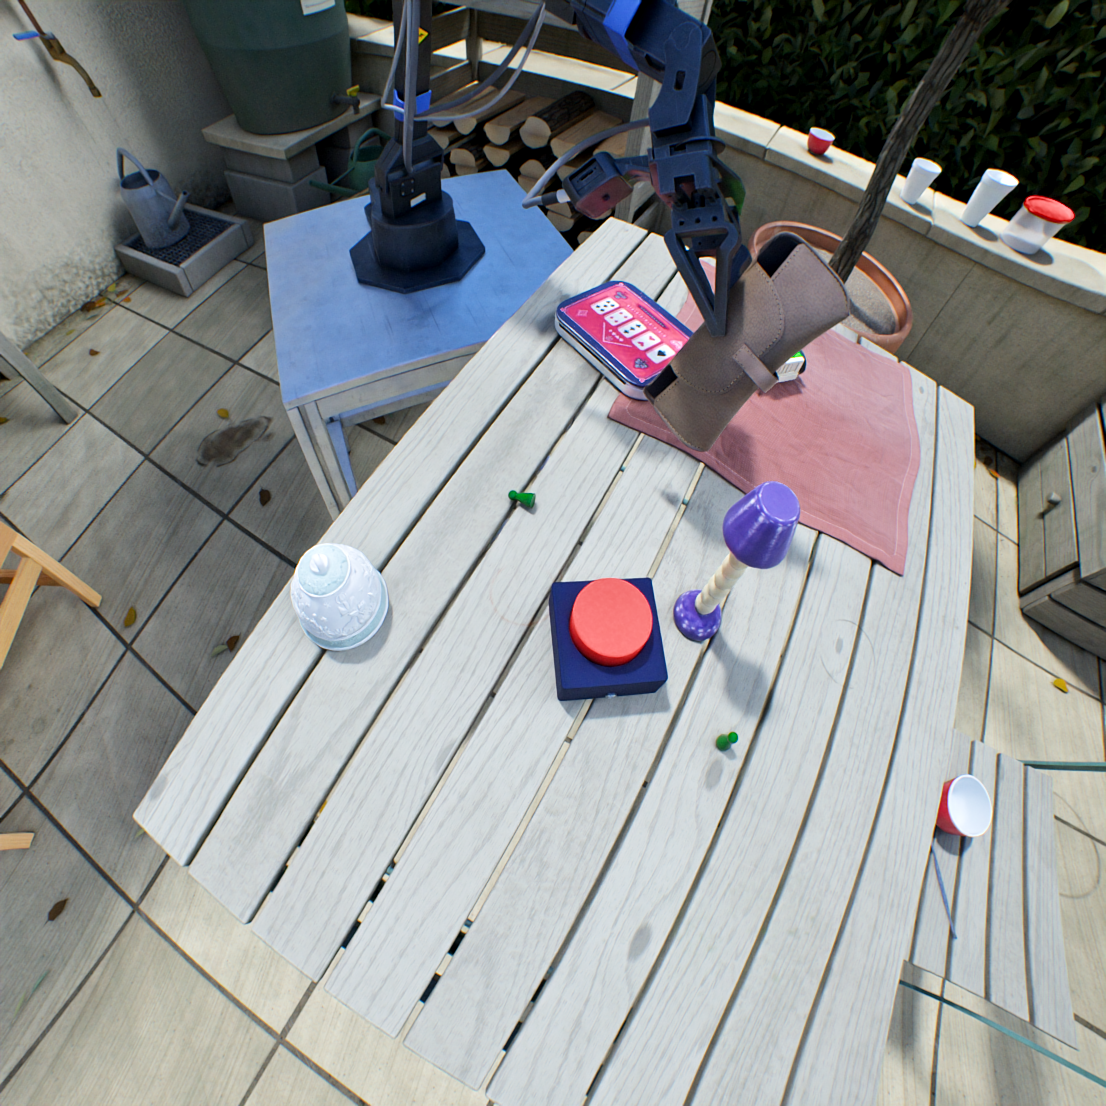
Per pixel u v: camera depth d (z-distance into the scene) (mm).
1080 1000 892
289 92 1457
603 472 505
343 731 391
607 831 372
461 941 341
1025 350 1333
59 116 1371
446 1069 291
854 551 488
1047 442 1479
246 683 400
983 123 1299
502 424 523
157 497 1299
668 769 393
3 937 831
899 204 1245
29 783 955
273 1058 788
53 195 1435
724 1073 296
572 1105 285
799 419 554
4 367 1444
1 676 1050
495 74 448
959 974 530
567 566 1279
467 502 482
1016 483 1538
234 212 1949
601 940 338
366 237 773
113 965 826
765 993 320
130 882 896
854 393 584
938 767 397
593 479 501
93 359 1532
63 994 800
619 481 503
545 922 342
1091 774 1102
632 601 394
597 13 306
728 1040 306
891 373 614
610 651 377
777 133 1399
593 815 376
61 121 1379
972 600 1313
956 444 572
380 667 414
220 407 1442
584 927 341
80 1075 755
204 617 1165
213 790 361
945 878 580
